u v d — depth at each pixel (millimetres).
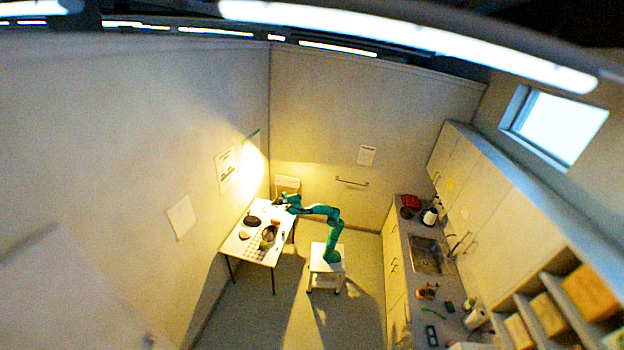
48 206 605
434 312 1547
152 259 1161
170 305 1362
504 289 1051
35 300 498
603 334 615
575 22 1135
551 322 796
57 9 747
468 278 1791
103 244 840
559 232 826
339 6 665
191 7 1921
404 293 1873
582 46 1082
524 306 927
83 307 663
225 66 1553
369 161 2789
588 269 712
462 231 1606
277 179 3053
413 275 1878
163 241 1242
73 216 697
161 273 1249
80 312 650
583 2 1077
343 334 2066
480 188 1499
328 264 2224
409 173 2799
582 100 1154
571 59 624
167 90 1076
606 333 618
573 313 692
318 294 2424
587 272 713
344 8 666
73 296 624
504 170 1331
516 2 1677
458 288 1799
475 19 625
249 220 2297
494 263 1181
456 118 2345
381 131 2561
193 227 1547
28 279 481
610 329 631
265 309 2162
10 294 431
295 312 2194
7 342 410
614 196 825
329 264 2226
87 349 671
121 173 895
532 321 858
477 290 1632
